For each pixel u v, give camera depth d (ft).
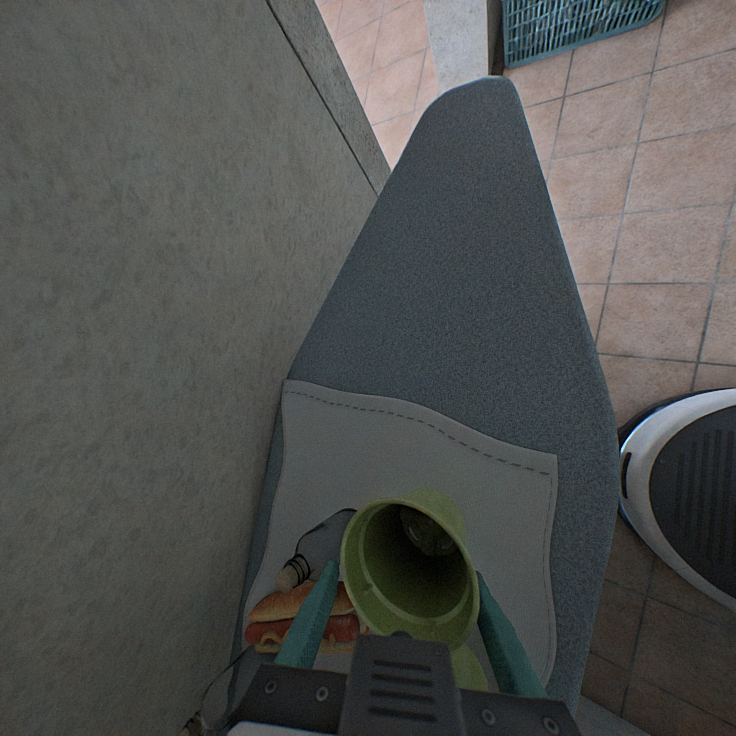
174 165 0.724
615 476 0.611
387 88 4.429
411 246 0.886
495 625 0.418
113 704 0.835
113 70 0.595
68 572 0.682
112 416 0.704
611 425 0.621
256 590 1.088
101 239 0.627
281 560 1.039
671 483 1.962
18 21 0.483
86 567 0.713
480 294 0.772
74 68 0.547
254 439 1.143
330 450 0.971
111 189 0.626
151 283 0.726
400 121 4.263
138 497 0.792
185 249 0.784
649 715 2.501
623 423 2.742
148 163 0.676
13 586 0.603
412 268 0.878
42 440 0.601
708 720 2.334
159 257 0.732
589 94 3.097
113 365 0.687
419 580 0.673
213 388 0.938
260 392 1.126
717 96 2.602
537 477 0.671
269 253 1.041
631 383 2.736
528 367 0.702
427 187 0.875
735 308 2.443
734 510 1.812
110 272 0.650
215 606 1.120
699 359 2.524
